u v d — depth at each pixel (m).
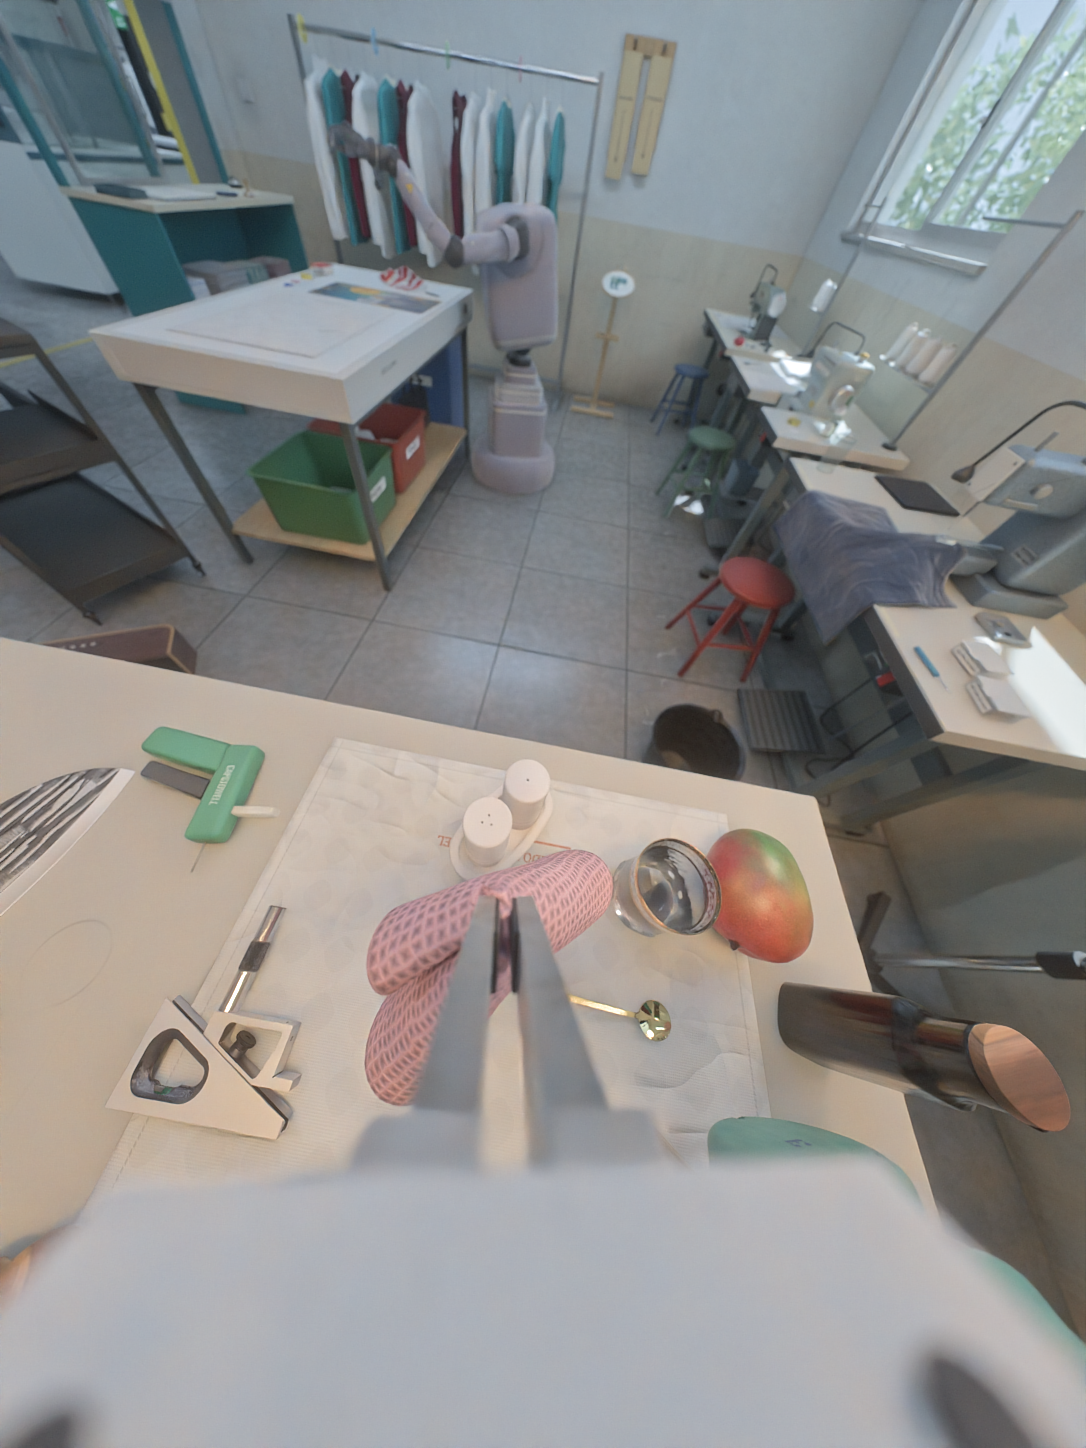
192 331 1.210
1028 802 1.017
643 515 2.519
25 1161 0.262
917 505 1.239
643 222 2.820
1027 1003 0.947
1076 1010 0.869
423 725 0.491
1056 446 1.107
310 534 1.726
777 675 1.793
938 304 1.596
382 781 0.440
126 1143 0.269
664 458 3.082
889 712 1.240
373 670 1.557
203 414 2.667
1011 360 1.272
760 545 2.455
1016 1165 0.913
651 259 2.958
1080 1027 0.858
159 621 1.583
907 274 1.796
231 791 0.393
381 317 1.547
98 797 0.397
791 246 2.800
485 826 0.323
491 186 2.648
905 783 1.347
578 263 3.036
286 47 2.481
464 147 2.347
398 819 0.418
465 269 3.164
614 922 0.383
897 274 1.860
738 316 2.969
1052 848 0.956
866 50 2.194
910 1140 0.316
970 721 0.723
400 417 2.089
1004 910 1.023
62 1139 0.269
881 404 1.799
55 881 0.354
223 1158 0.271
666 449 3.193
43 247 3.434
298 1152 0.276
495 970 0.115
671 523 2.498
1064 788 0.956
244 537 1.951
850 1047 0.281
